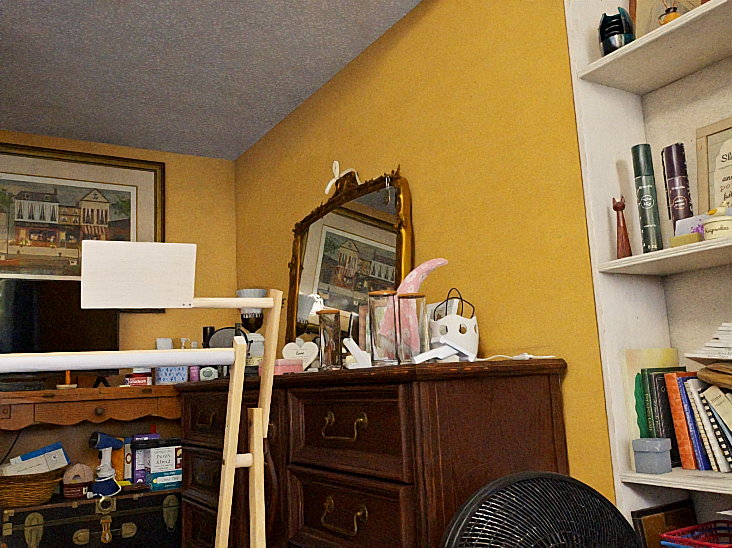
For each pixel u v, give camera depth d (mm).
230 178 3834
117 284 1269
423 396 1462
